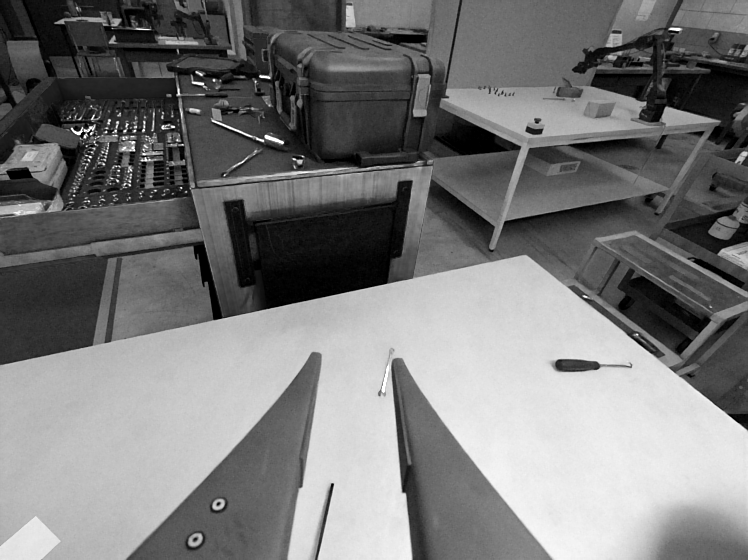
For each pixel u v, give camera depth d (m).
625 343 0.884
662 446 0.681
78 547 0.504
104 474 0.578
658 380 0.802
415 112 0.887
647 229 2.989
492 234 2.755
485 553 0.093
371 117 0.870
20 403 0.661
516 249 2.612
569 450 0.662
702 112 5.722
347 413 0.690
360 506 0.568
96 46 4.879
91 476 0.575
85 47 4.932
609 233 2.892
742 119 2.654
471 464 0.119
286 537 0.095
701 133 5.559
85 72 5.923
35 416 0.644
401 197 0.987
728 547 0.558
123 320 1.836
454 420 0.693
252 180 0.806
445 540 0.095
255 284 0.971
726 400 1.387
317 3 3.210
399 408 0.142
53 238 0.786
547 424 0.700
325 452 0.629
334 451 0.632
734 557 0.548
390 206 0.957
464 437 0.668
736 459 0.671
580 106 2.797
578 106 2.793
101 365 0.735
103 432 0.630
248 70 1.752
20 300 1.883
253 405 0.689
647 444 0.682
